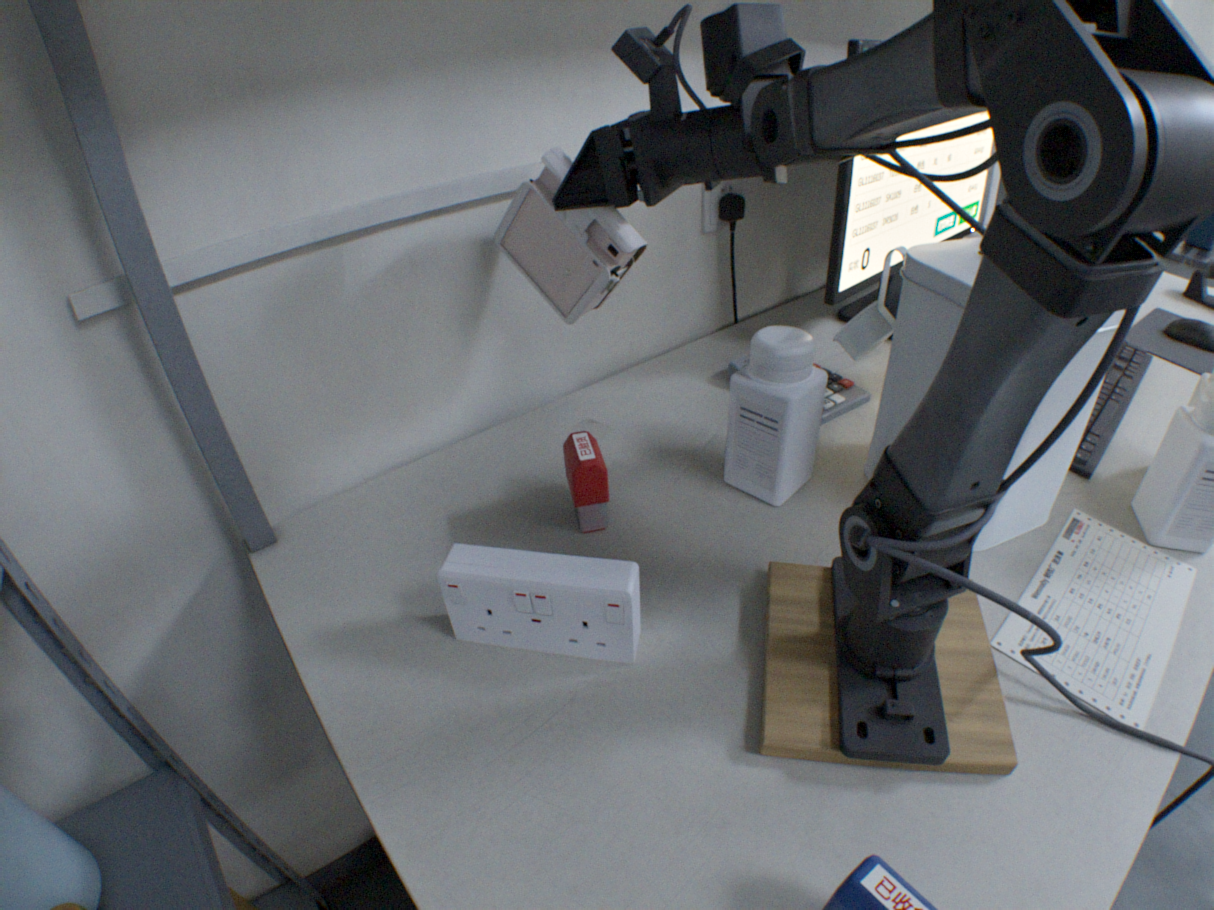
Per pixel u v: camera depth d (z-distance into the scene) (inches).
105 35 15.59
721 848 14.72
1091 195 7.61
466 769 16.94
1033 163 8.43
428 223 25.51
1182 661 17.06
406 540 24.94
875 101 11.99
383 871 42.26
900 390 23.03
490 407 31.80
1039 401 12.10
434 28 21.83
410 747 17.56
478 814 15.85
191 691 27.76
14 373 18.05
